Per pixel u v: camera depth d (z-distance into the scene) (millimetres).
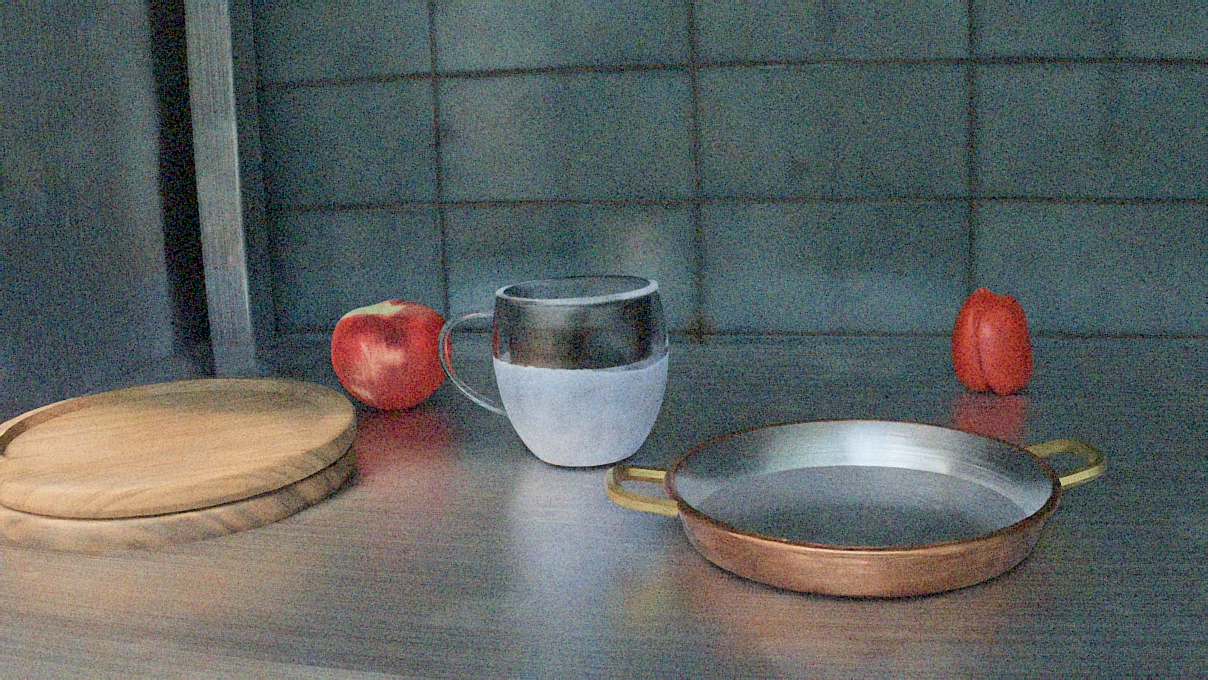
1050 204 822
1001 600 425
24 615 431
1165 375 721
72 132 758
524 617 430
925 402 688
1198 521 484
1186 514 493
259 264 910
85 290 778
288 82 917
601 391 569
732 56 845
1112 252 819
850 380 744
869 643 399
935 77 820
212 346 908
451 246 917
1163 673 361
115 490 491
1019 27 800
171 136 881
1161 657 371
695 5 843
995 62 810
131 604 443
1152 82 789
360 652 405
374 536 513
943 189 835
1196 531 474
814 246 862
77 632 418
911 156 835
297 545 503
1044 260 830
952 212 837
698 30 846
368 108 907
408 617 432
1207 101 783
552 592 451
